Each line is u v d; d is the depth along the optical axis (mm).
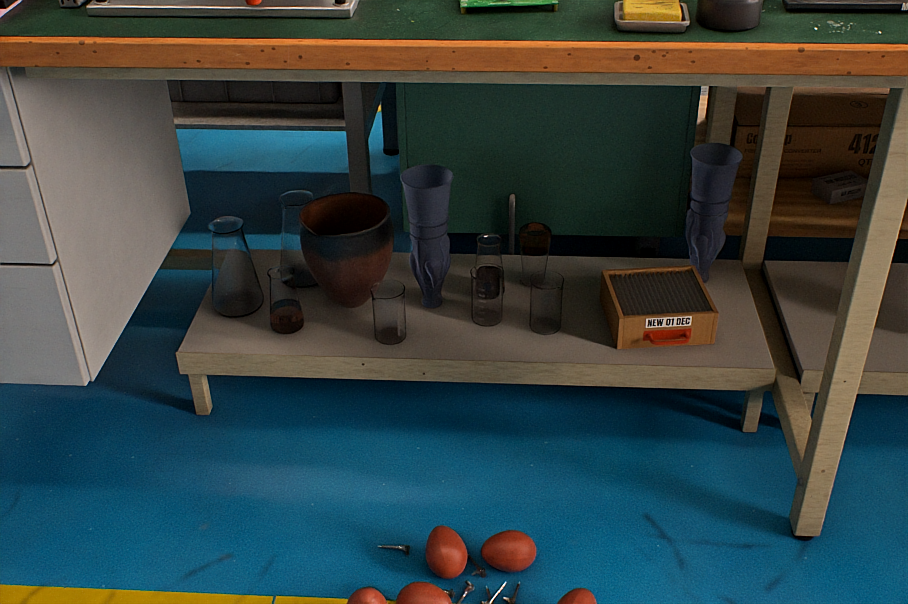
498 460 1676
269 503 1601
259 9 1135
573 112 1903
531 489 1619
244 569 1491
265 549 1522
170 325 2009
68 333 1350
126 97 1509
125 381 1863
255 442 1720
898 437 1708
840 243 2233
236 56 1083
